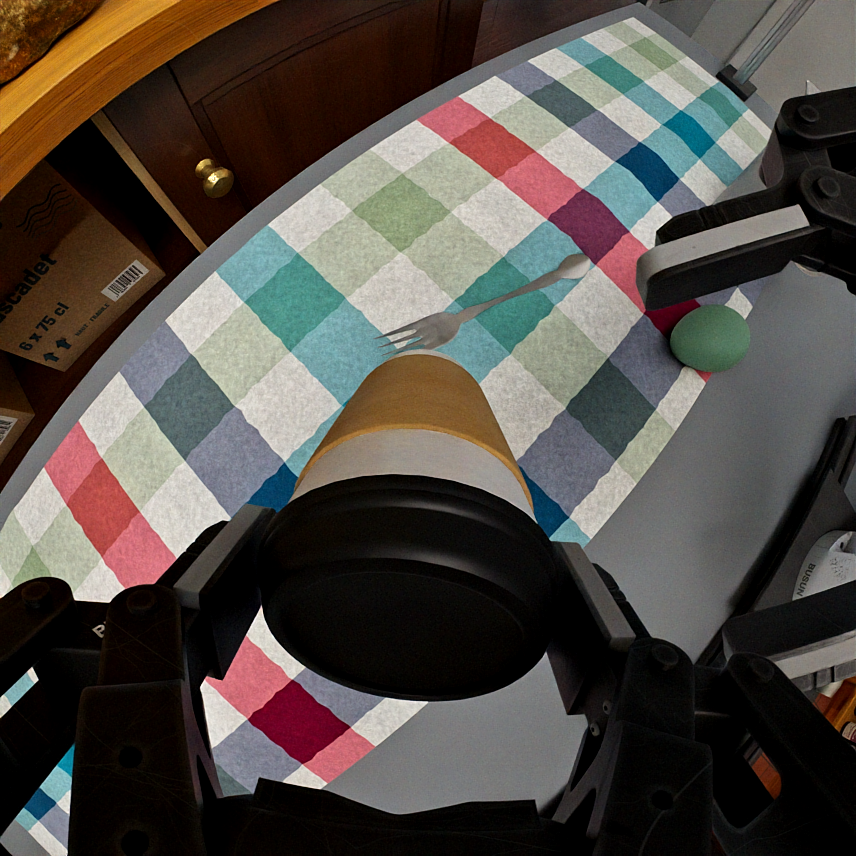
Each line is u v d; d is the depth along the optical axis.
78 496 0.281
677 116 0.387
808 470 0.340
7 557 0.264
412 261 0.330
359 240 0.330
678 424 0.330
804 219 0.057
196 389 0.303
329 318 0.317
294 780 0.263
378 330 0.319
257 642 0.280
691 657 0.305
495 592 0.064
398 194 0.339
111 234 0.414
